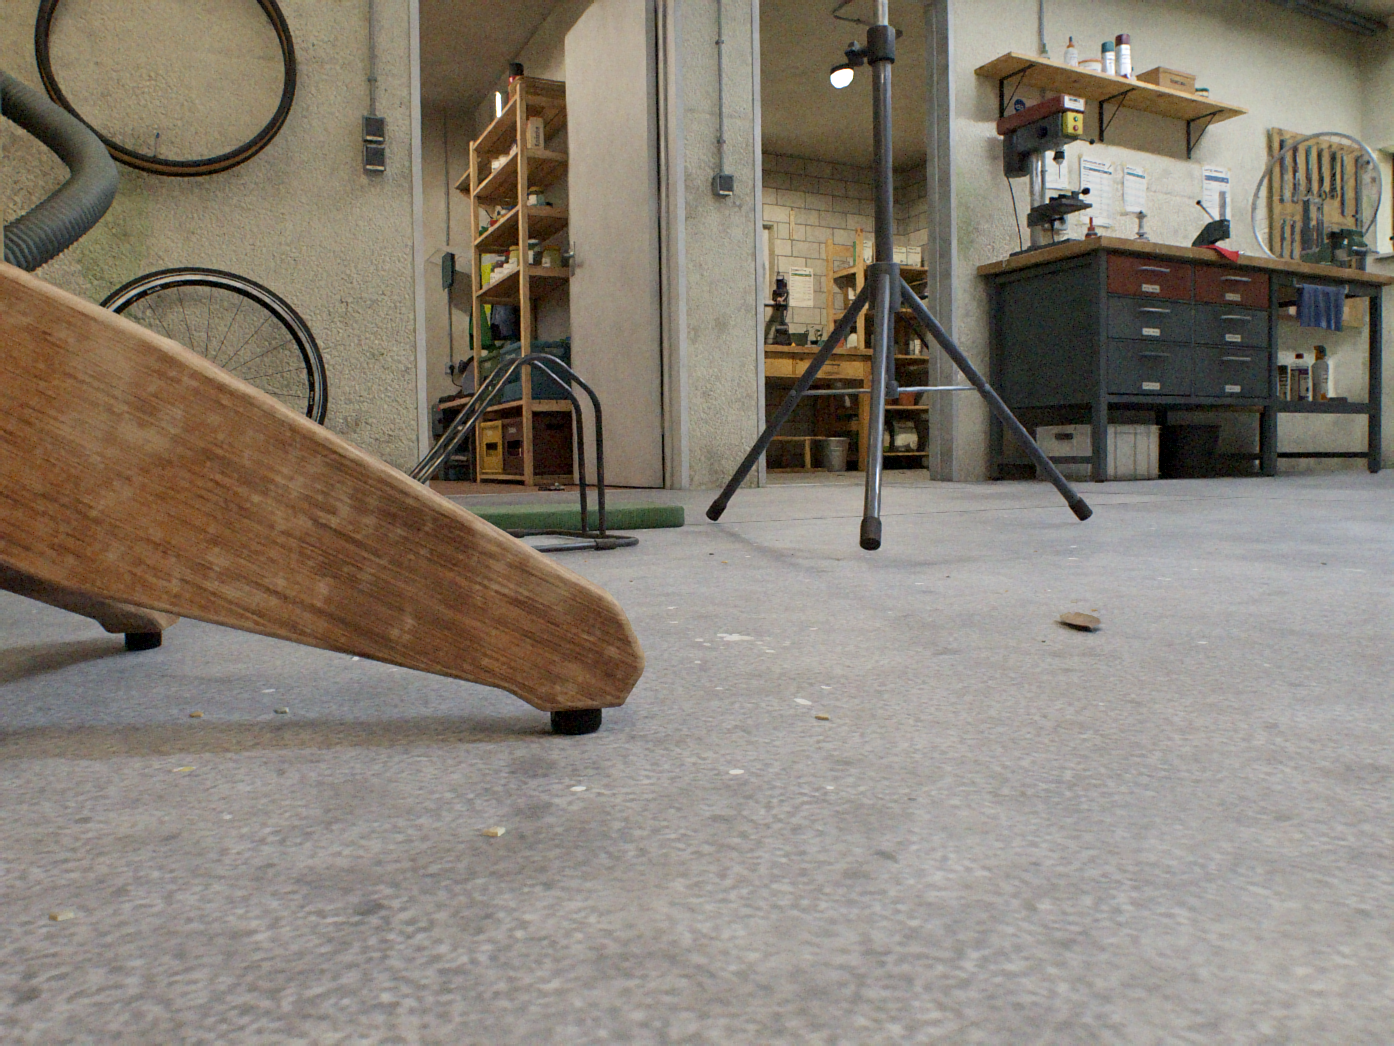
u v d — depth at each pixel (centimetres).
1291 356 511.6
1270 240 500.6
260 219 294.3
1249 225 492.7
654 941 23.6
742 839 29.9
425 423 318.1
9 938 23.6
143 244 281.1
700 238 358.4
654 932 24.0
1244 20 486.3
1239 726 40.7
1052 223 424.1
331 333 304.7
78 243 273.4
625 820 31.6
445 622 39.4
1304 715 42.1
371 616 38.9
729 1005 20.7
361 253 307.5
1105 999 20.5
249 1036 19.6
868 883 26.6
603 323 410.3
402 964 22.5
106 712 46.0
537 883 26.9
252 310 294.3
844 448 710.4
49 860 28.5
